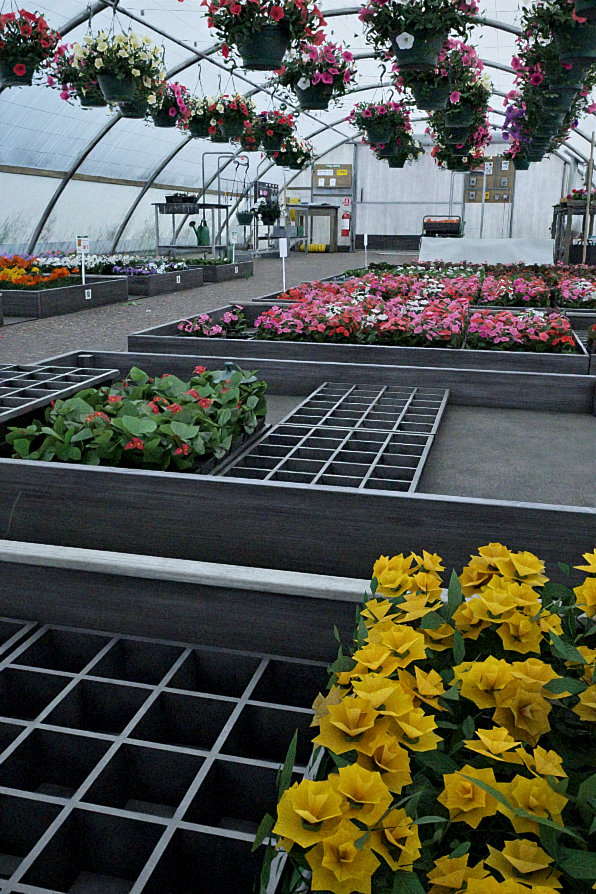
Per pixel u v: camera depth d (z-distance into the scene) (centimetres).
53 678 82.3
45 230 889.8
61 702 77.9
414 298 368.2
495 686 57.8
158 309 520.9
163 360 249.0
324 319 282.1
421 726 52.0
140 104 624.3
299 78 498.4
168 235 1232.0
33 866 58.2
